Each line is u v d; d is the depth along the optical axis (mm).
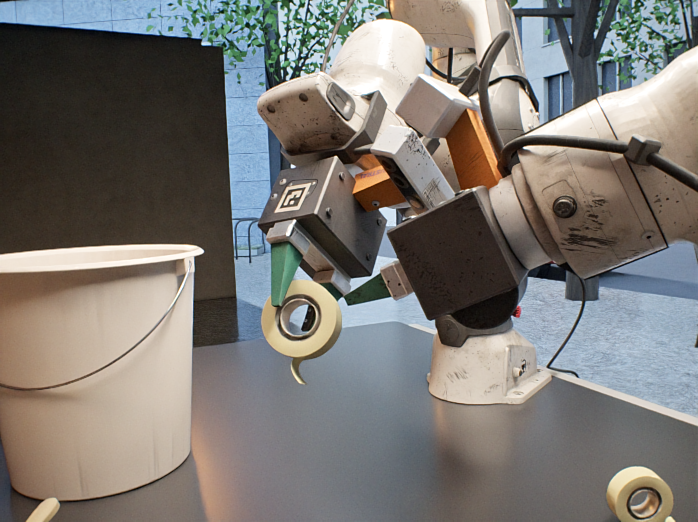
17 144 5865
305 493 630
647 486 528
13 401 612
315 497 620
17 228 5925
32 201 5970
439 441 752
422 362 1118
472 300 317
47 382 599
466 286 317
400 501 606
